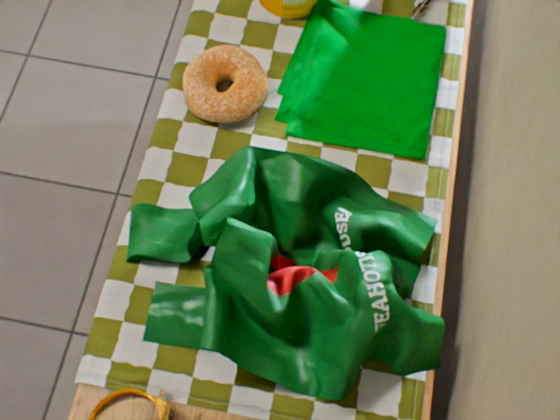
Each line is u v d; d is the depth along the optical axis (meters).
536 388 0.389
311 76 0.687
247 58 0.668
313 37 0.706
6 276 1.468
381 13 0.726
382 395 0.563
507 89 0.596
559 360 0.363
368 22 0.713
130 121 1.631
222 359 0.574
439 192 0.640
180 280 0.602
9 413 1.353
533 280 0.430
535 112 0.495
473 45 0.810
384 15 0.719
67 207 1.537
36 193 1.550
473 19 0.844
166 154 0.651
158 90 1.668
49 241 1.503
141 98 1.658
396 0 0.733
